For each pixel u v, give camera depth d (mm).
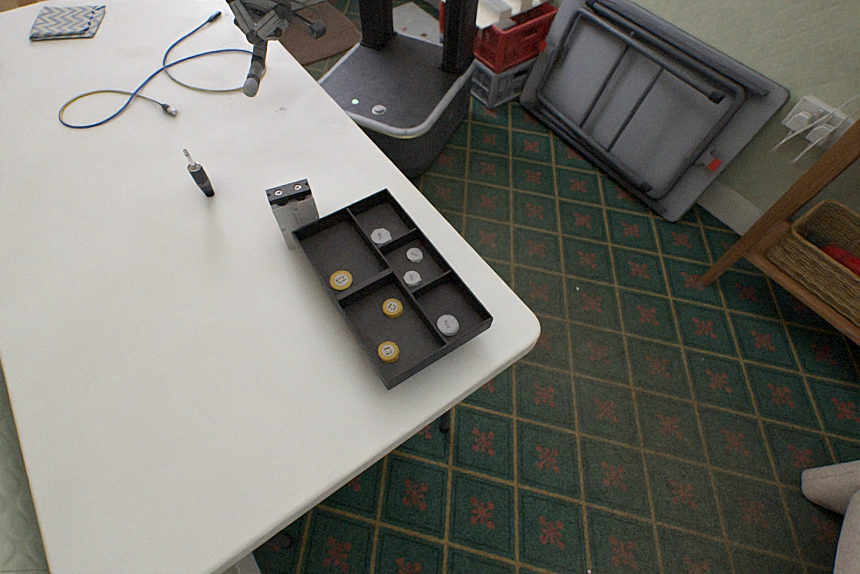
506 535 1087
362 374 522
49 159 696
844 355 1354
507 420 1233
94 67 822
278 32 636
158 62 834
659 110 1508
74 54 842
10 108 758
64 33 864
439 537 1083
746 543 1088
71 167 688
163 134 731
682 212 1554
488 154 1785
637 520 1110
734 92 1308
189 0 951
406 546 1071
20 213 639
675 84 1446
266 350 536
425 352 499
